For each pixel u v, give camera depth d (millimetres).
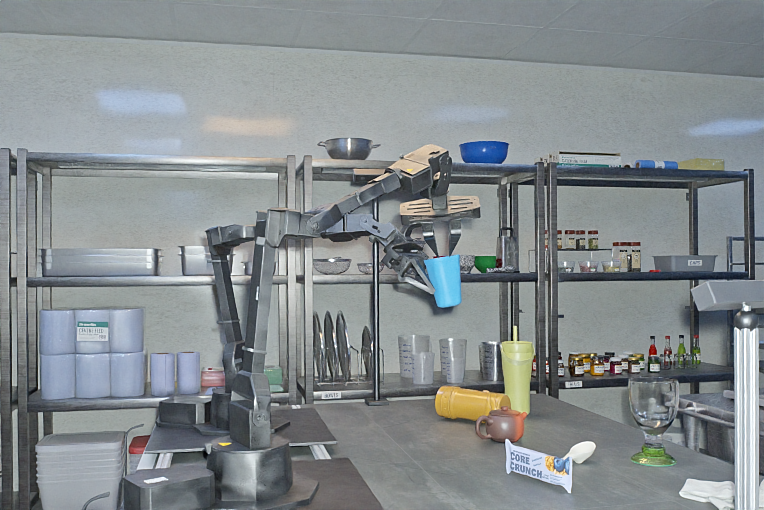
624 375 3850
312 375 3409
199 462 1442
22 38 3655
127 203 3760
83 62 3719
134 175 3738
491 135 4196
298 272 3882
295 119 3953
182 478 1044
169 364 3337
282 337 3860
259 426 1108
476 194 4174
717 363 4510
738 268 4549
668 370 4021
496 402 1740
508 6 3360
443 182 1337
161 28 3625
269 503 1073
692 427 2081
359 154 3592
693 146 4487
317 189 3976
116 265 3293
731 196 4543
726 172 3906
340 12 3427
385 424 1791
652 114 4426
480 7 3372
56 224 3684
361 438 1643
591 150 4335
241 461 1086
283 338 3861
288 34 3742
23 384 3135
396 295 4067
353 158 3599
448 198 1416
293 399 3389
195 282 3299
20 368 3133
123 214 3756
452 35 3780
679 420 4448
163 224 3799
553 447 1544
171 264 3806
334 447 1561
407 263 1482
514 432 1575
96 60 3732
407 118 4090
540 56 4157
